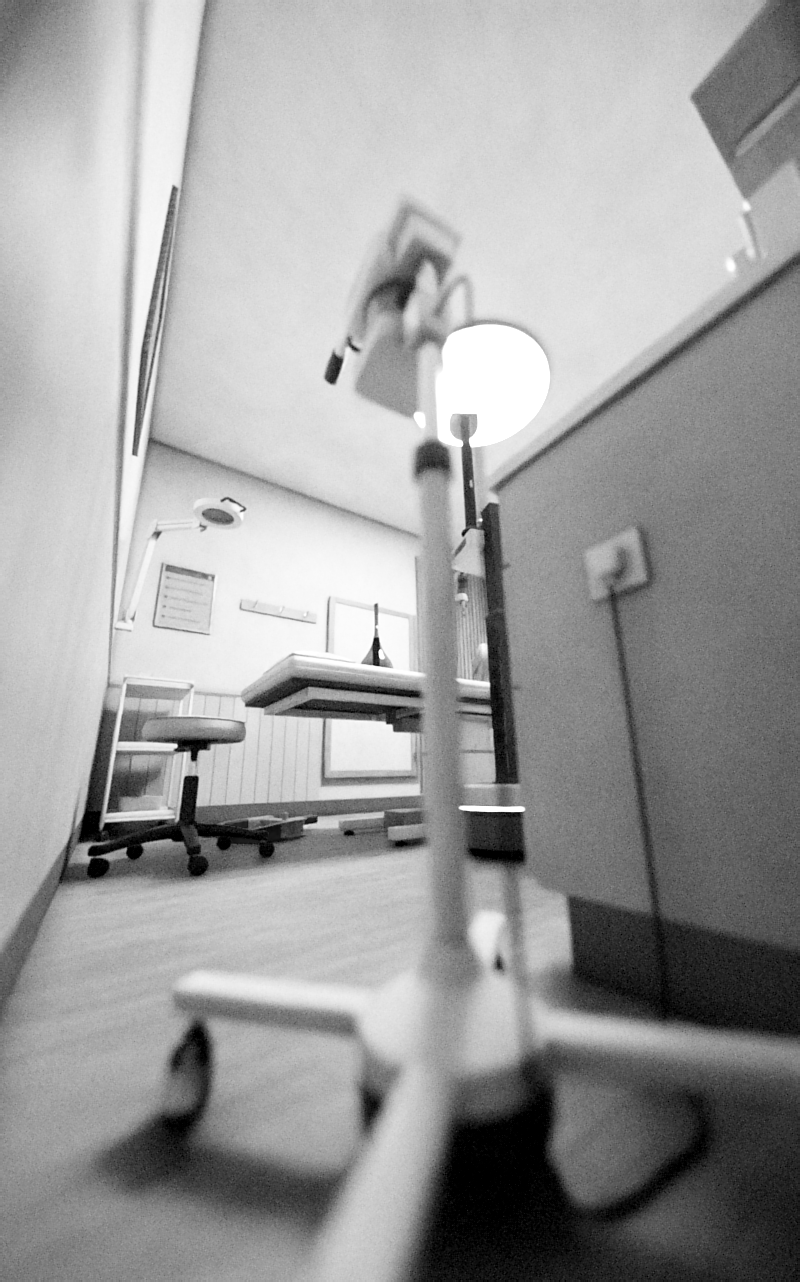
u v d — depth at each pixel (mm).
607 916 570
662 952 481
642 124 1674
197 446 3231
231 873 1303
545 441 761
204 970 638
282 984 388
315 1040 461
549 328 2432
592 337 2488
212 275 2141
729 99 669
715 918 473
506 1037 292
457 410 2889
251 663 3203
